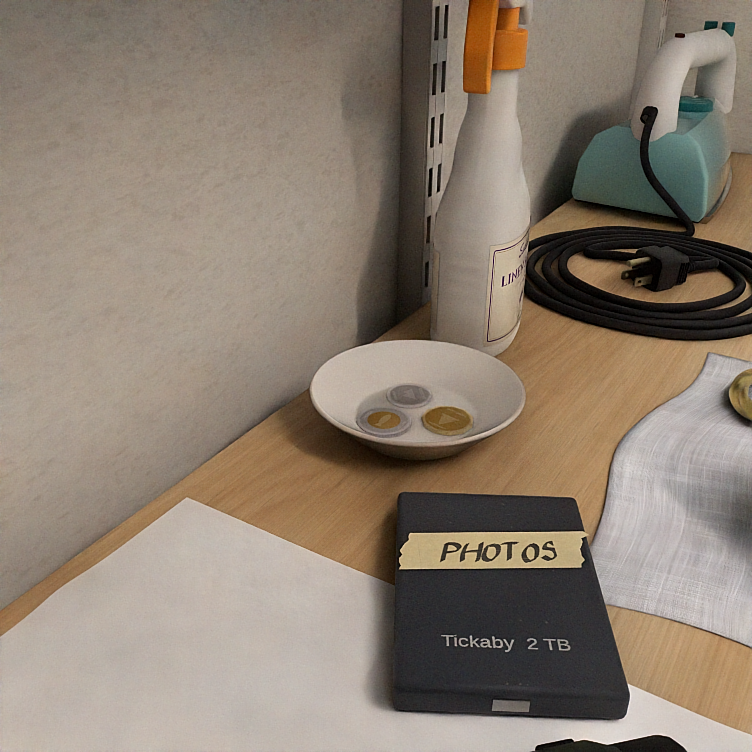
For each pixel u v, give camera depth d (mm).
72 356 362
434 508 367
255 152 431
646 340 544
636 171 732
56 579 347
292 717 285
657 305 578
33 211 327
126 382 393
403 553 340
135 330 390
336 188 503
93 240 356
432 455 409
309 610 332
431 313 521
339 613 330
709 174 718
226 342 450
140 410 406
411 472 415
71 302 354
